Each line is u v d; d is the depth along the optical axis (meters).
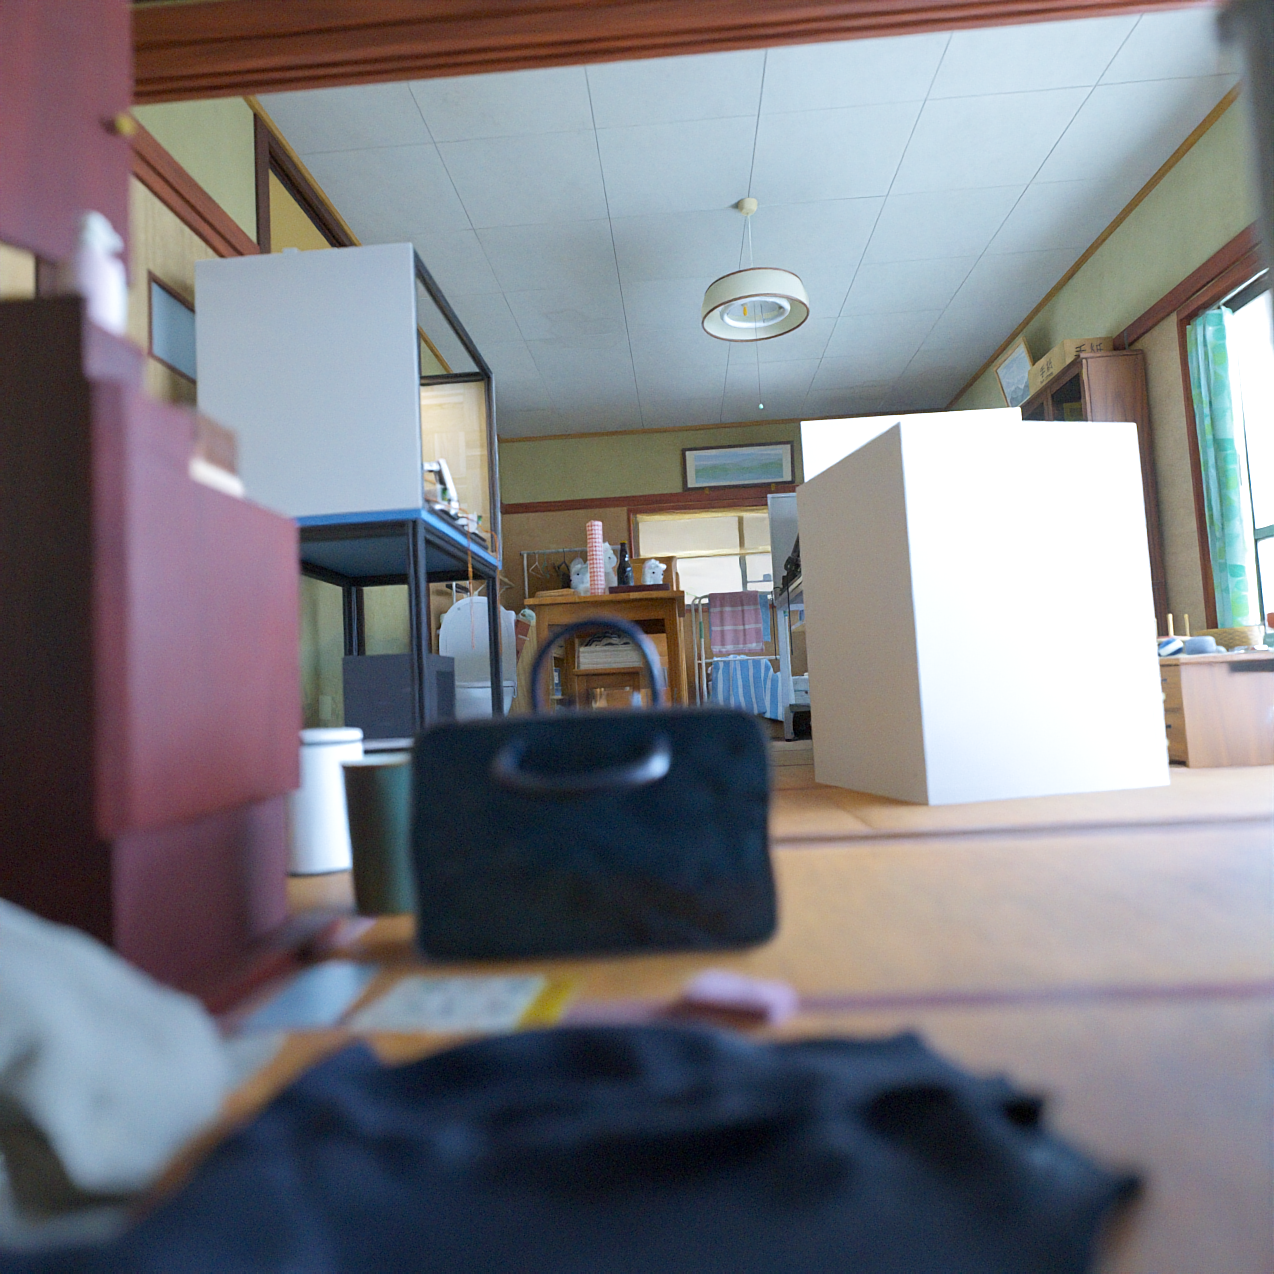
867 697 2.512
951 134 3.368
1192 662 2.685
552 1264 0.477
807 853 1.650
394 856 1.328
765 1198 0.523
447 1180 0.562
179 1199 0.451
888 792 2.410
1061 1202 0.491
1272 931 1.016
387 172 3.417
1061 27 2.843
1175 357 3.673
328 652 3.474
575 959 1.040
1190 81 3.138
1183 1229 0.486
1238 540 3.362
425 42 1.894
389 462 2.294
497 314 4.709
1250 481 3.402
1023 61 2.991
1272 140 0.663
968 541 2.285
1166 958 0.940
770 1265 0.466
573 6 1.884
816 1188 0.525
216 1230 0.437
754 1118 0.571
